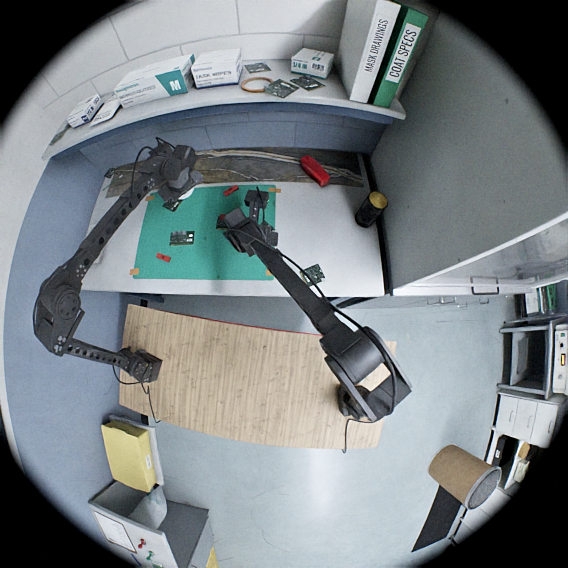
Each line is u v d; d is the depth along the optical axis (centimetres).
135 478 78.3
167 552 45.1
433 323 161.2
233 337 76.6
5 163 31.5
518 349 130.8
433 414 143.6
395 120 63.7
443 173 45.2
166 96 44.1
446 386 148.8
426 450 135.6
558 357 75.4
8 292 43.0
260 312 163.1
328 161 91.7
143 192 42.6
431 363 153.9
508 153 22.3
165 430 141.3
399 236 73.9
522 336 134.7
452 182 42.3
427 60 33.9
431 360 154.5
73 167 72.5
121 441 83.8
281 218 85.4
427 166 51.7
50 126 47.9
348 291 79.6
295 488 131.5
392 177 74.7
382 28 21.2
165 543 47.5
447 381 149.8
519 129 17.4
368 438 68.2
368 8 18.7
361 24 24.1
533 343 132.3
